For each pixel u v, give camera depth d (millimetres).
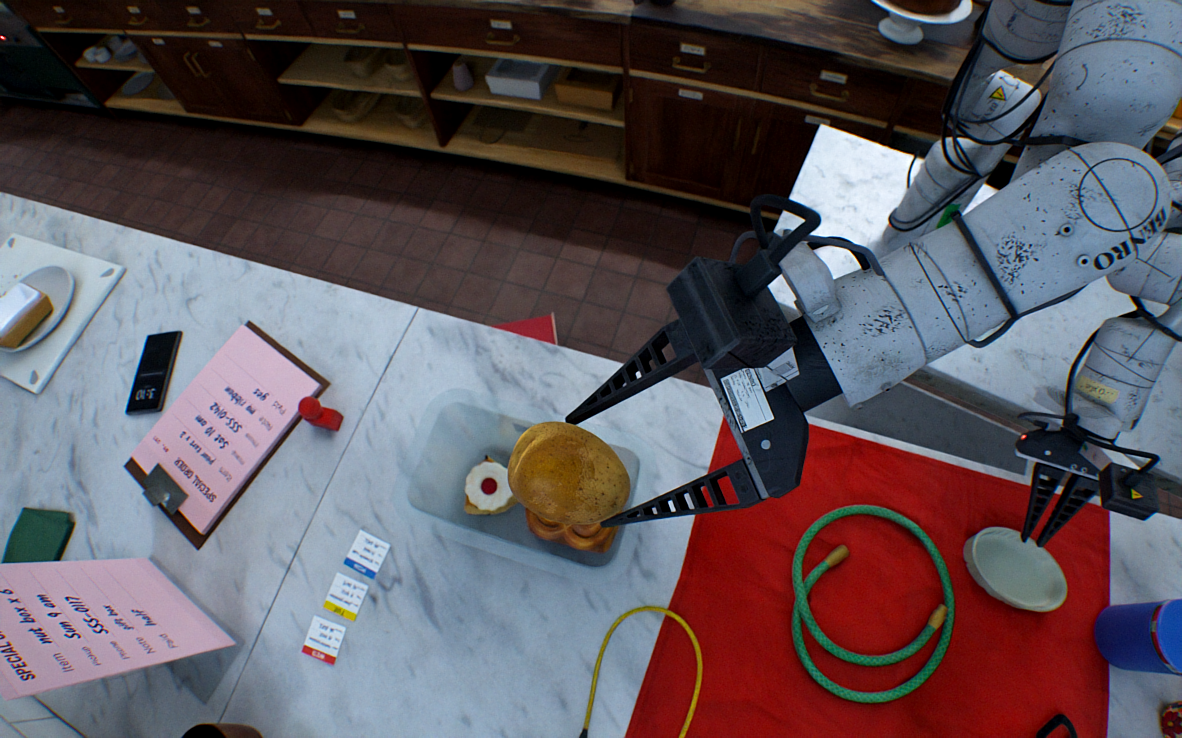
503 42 1558
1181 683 532
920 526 651
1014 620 589
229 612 653
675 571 654
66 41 2315
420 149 2287
